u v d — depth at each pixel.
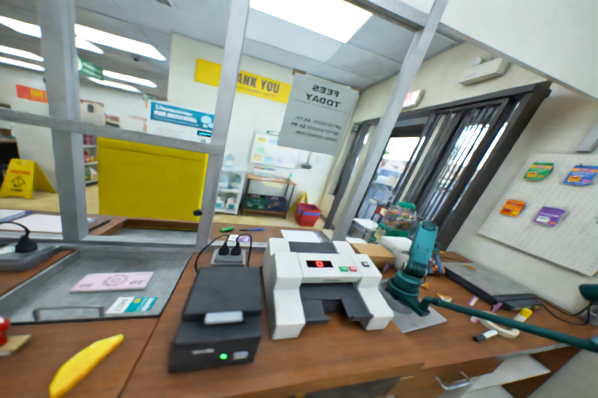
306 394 0.403
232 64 0.530
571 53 0.762
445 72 1.913
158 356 0.361
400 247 1.086
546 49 0.732
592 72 0.821
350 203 0.800
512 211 1.216
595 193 0.958
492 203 1.357
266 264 0.615
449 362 0.587
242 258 0.662
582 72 0.809
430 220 1.641
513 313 0.881
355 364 0.410
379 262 1.050
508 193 1.266
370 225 1.822
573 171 1.023
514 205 1.213
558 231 1.042
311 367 0.389
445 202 1.489
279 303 0.449
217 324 0.354
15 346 0.326
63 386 0.291
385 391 0.486
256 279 0.461
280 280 0.472
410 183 2.044
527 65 0.744
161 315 0.444
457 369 0.641
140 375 0.329
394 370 0.425
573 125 1.084
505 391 1.102
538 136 1.207
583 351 0.920
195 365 0.341
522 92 1.168
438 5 0.586
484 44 0.675
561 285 1.016
